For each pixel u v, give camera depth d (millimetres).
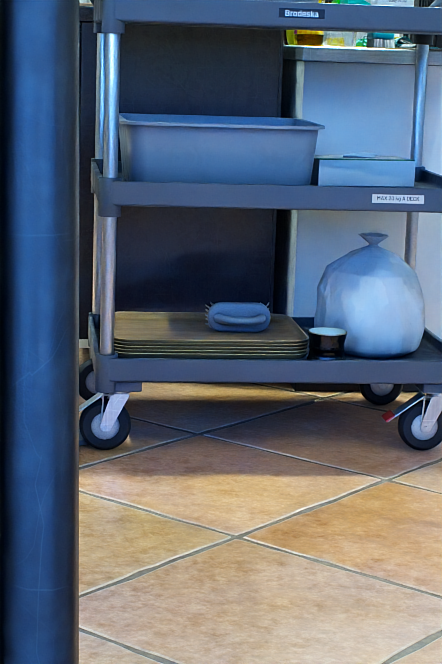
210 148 2849
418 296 3008
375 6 2740
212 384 3470
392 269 2995
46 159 345
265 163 2871
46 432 342
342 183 3063
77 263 353
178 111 3354
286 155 2872
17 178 346
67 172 348
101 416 2857
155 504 2560
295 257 3357
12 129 347
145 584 2184
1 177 350
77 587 350
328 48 3266
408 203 2820
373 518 2525
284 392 3415
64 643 343
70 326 347
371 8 2740
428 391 2909
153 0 2692
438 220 3377
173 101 3348
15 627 341
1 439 347
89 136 3342
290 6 2722
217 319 3046
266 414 3214
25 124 345
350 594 2172
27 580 340
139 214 3390
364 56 3278
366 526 2482
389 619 2083
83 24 3292
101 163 3157
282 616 2080
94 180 2956
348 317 2986
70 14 350
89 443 2875
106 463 2796
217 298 3449
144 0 2690
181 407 3242
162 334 3023
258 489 2666
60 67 348
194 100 3353
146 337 2987
